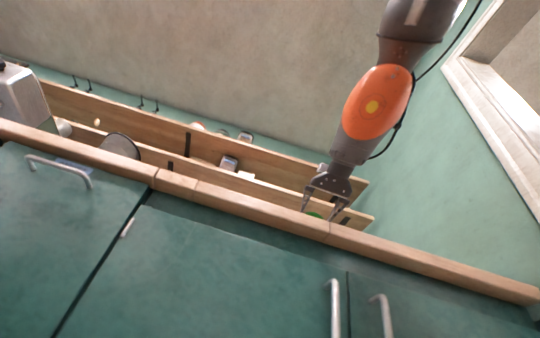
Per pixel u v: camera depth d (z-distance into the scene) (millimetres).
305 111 1736
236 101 1803
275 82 1646
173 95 1888
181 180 557
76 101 1475
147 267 447
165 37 1610
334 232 545
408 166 1174
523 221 641
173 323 401
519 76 1330
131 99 1925
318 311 454
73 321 379
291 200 1279
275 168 1478
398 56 554
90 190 522
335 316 412
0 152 540
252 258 494
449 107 1032
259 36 1482
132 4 1521
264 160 1456
